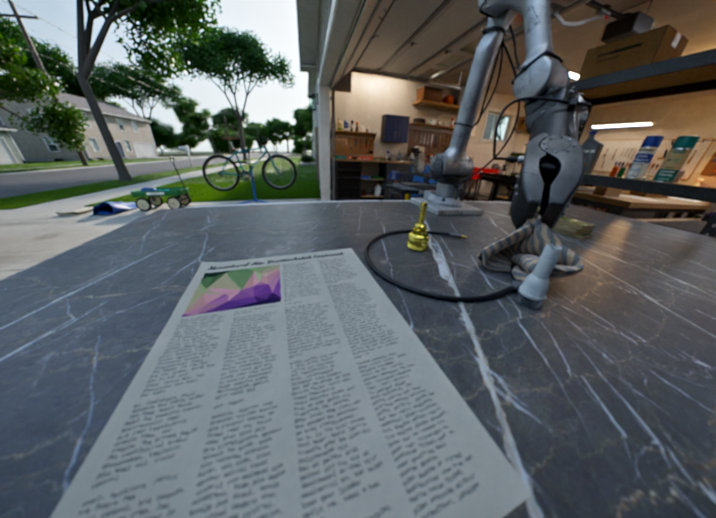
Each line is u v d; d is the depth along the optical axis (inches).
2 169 450.89
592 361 6.17
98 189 215.08
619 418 4.65
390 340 6.85
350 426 4.53
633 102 170.25
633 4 71.11
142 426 4.16
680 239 19.53
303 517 3.21
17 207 141.54
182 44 536.81
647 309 8.65
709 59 24.68
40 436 3.81
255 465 3.78
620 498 3.41
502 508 3.34
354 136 180.11
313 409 4.81
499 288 9.86
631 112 177.06
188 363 5.62
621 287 10.32
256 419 4.52
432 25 84.48
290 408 4.80
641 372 5.79
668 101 154.86
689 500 3.33
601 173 204.50
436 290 9.55
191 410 4.56
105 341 6.03
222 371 5.50
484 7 14.89
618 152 188.91
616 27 74.07
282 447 4.09
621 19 72.27
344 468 3.84
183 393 4.88
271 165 569.49
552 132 10.97
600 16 70.33
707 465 3.77
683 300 9.38
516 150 222.64
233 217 18.12
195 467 3.67
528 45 13.26
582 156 9.16
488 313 8.21
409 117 173.48
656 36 30.53
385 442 4.26
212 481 3.52
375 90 167.59
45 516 2.91
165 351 5.89
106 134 245.13
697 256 15.23
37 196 178.76
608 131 194.92
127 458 3.67
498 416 4.77
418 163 124.27
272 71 738.80
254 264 10.85
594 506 3.33
